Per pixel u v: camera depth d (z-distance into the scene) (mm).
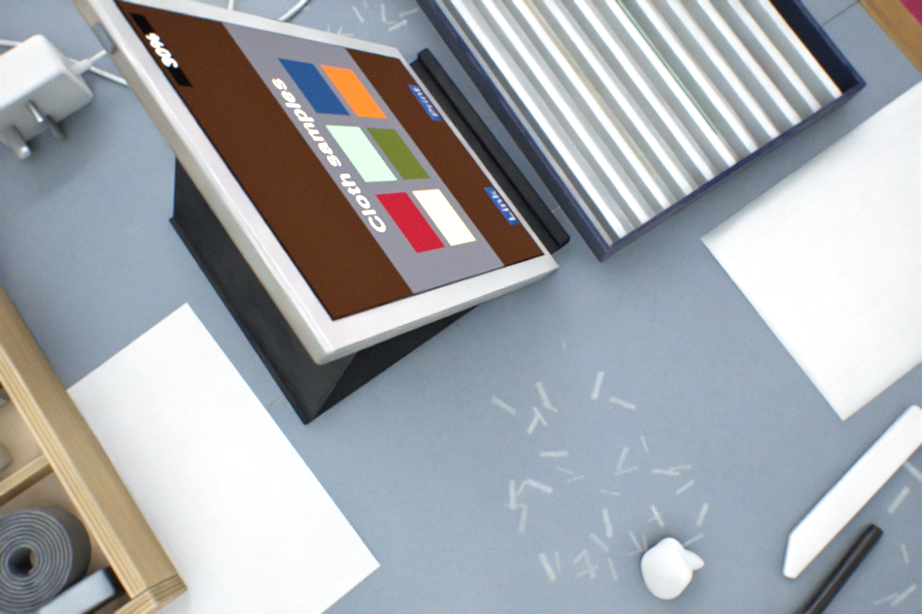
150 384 507
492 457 501
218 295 515
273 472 498
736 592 487
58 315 515
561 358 513
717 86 541
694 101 542
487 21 548
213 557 488
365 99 449
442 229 420
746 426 506
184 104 319
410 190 420
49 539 460
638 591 487
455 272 400
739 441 504
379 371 506
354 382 505
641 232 504
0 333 470
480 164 521
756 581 489
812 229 530
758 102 541
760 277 523
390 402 507
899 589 488
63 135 528
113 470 493
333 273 322
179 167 465
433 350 513
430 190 438
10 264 521
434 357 512
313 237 327
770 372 512
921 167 539
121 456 499
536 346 514
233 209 304
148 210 529
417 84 524
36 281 519
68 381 507
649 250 527
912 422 501
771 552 492
